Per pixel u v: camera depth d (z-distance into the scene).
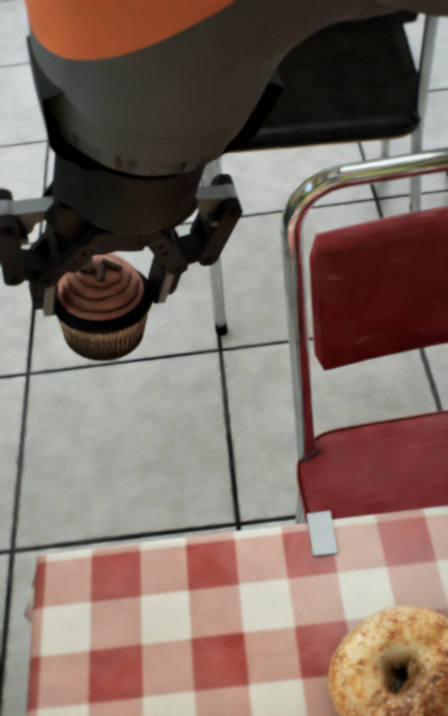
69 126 0.353
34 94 2.392
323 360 0.865
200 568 0.613
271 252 1.894
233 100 0.334
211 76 0.308
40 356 1.761
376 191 1.992
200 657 0.572
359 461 0.999
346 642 0.540
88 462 1.581
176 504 1.507
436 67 2.291
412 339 0.872
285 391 1.643
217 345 1.735
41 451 1.607
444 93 2.213
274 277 1.843
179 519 1.487
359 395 1.621
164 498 1.517
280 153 2.117
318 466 1.002
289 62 1.549
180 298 1.829
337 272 0.790
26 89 2.412
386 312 0.839
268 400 1.634
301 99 1.473
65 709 0.558
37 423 1.651
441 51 2.338
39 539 1.488
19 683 1.329
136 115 0.328
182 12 0.273
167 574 0.613
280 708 0.546
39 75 0.339
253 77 0.324
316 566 0.606
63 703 0.561
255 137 1.431
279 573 0.605
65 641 0.588
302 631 0.577
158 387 1.679
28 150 2.225
